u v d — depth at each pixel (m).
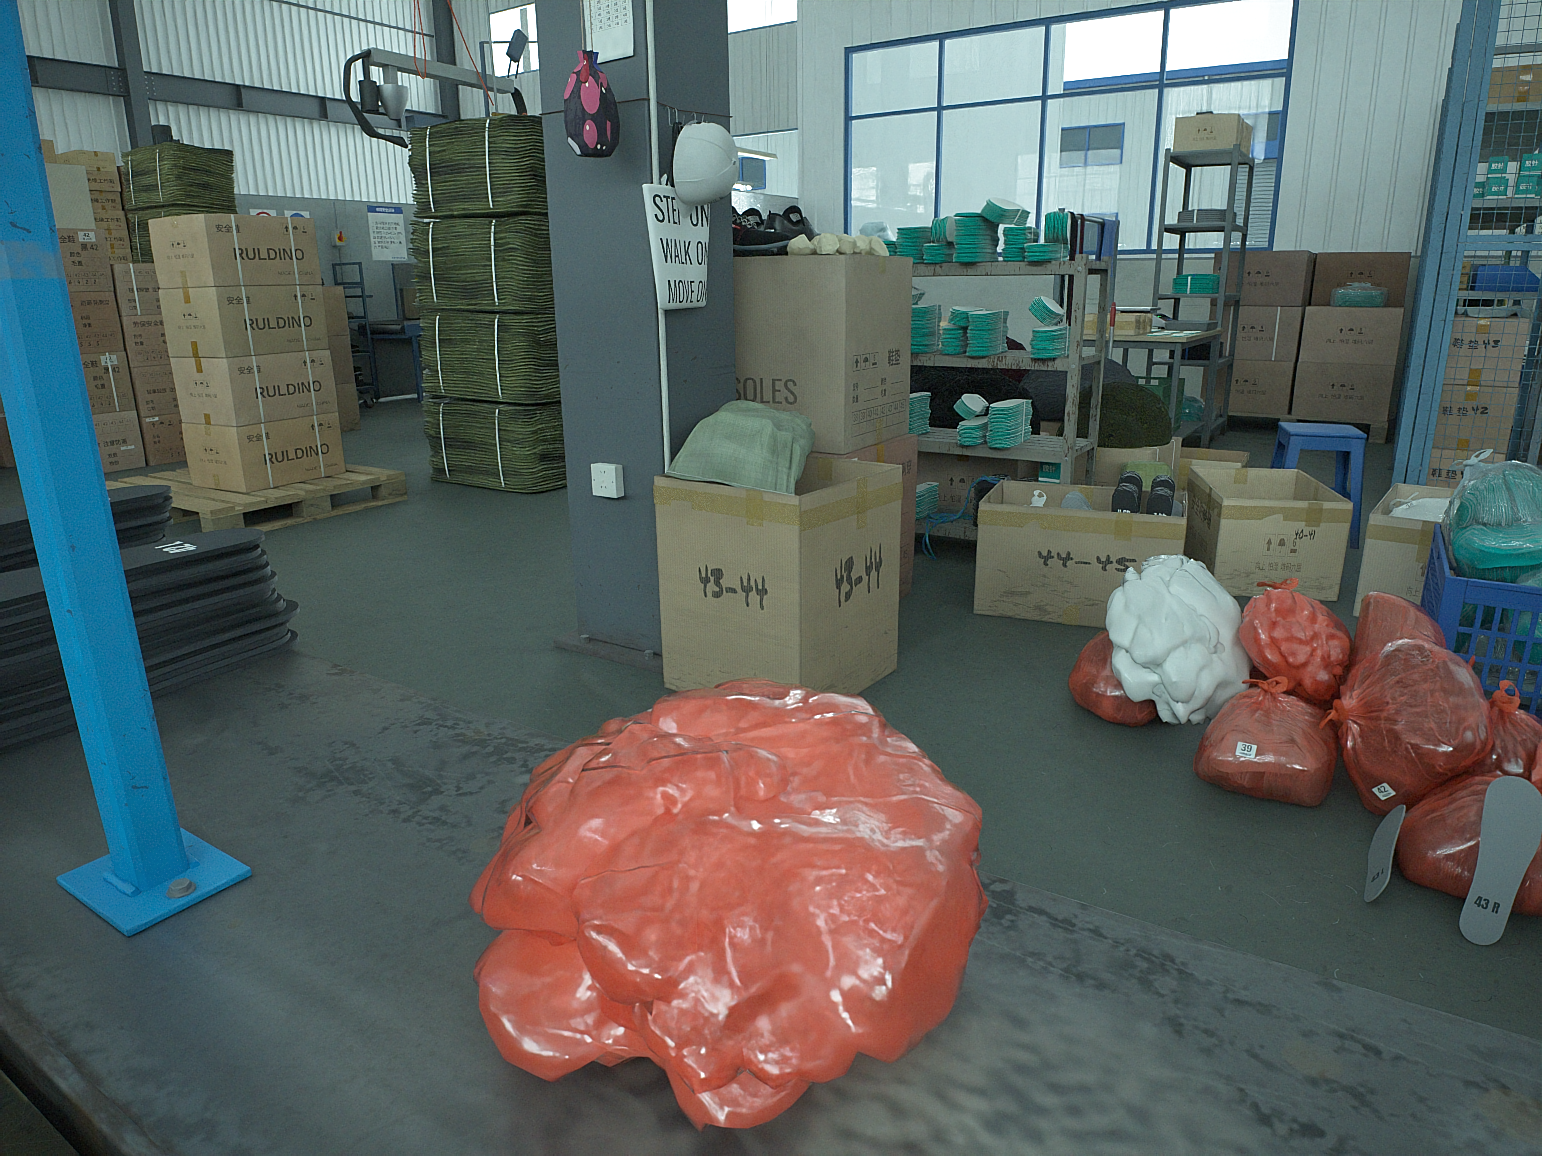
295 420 4.559
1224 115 5.553
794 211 2.939
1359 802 1.917
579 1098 0.314
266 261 4.317
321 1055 0.332
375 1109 0.309
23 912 0.408
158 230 4.210
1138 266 8.102
